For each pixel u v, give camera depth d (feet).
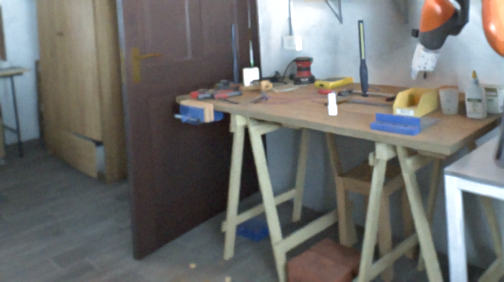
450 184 4.117
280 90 7.871
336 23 8.713
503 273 6.020
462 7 5.460
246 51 10.216
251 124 7.109
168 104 8.417
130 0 7.862
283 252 6.839
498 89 5.717
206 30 9.281
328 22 8.843
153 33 8.222
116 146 11.539
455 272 4.123
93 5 11.301
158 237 8.096
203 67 9.152
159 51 8.310
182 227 8.537
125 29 7.756
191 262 7.668
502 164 4.076
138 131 7.867
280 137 9.890
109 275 7.435
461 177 4.044
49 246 8.479
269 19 9.930
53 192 11.027
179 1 8.742
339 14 8.635
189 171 8.743
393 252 6.411
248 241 8.229
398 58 7.834
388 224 6.871
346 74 8.609
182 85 8.697
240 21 10.103
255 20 10.164
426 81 7.512
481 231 7.007
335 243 6.944
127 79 7.741
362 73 7.071
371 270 6.030
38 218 9.670
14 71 13.605
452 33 5.649
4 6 15.481
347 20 8.535
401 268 7.143
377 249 7.716
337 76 8.470
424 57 5.964
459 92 7.011
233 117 7.099
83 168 11.583
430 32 5.683
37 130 16.028
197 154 8.925
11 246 8.563
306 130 8.574
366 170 7.821
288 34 9.579
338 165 8.151
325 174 9.072
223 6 9.702
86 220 9.443
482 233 6.998
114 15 11.639
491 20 4.062
